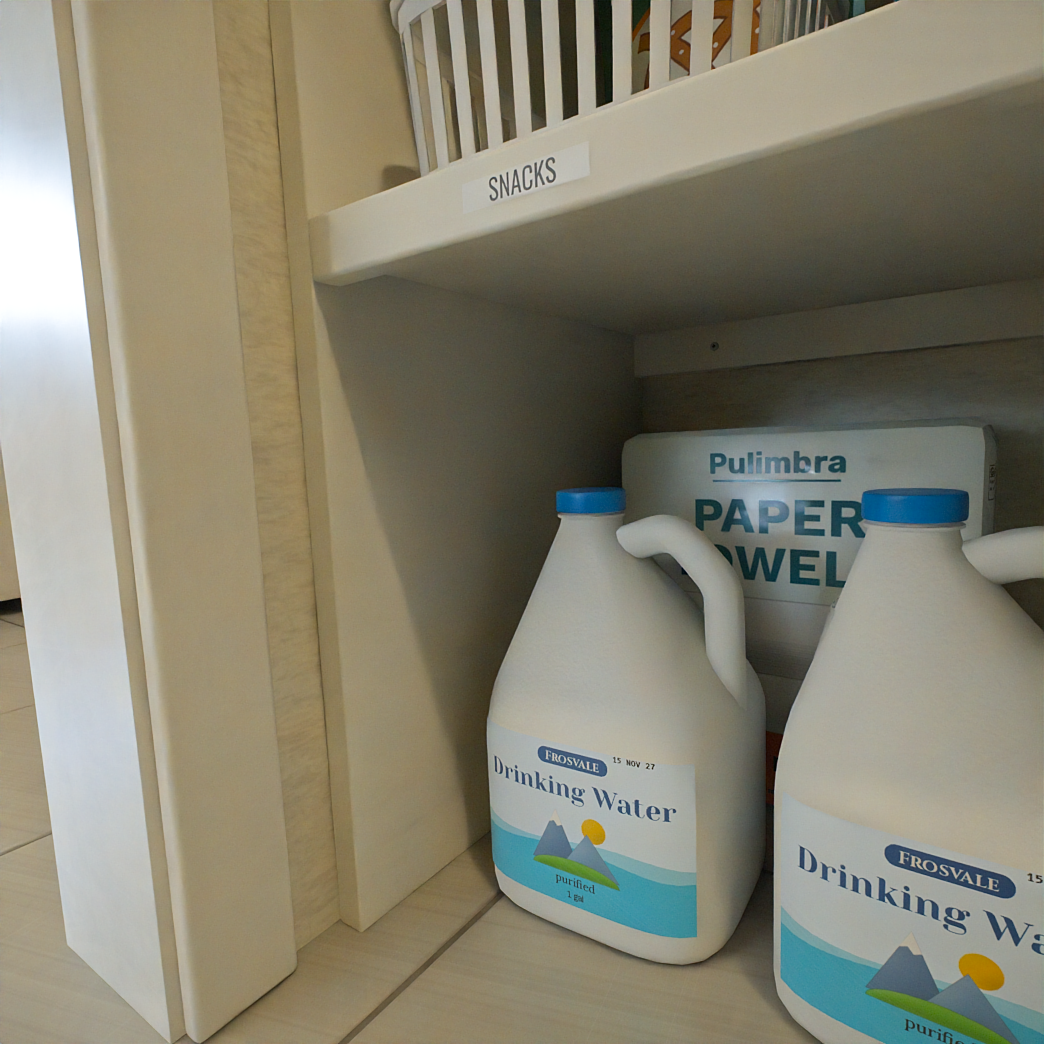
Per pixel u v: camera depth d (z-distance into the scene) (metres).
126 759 0.311
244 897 0.335
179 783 0.306
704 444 0.495
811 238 0.350
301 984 0.355
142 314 0.285
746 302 0.511
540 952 0.370
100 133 0.271
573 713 0.366
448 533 0.439
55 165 0.281
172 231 0.294
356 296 0.370
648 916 0.350
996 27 0.175
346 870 0.391
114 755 0.319
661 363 0.635
